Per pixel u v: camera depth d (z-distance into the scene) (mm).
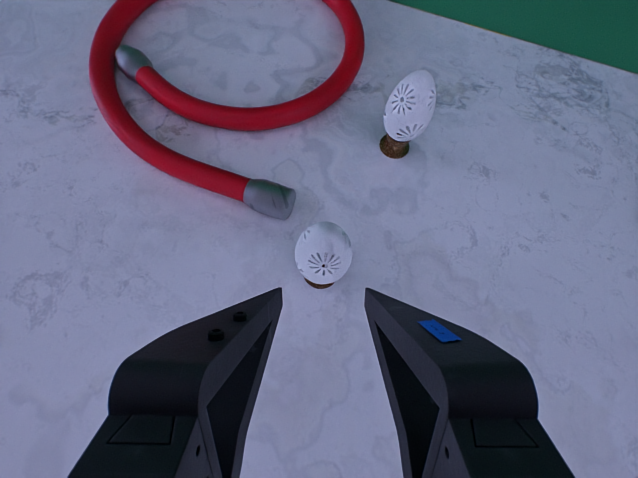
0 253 211
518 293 221
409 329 92
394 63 289
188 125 254
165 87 240
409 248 228
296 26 298
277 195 211
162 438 63
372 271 221
